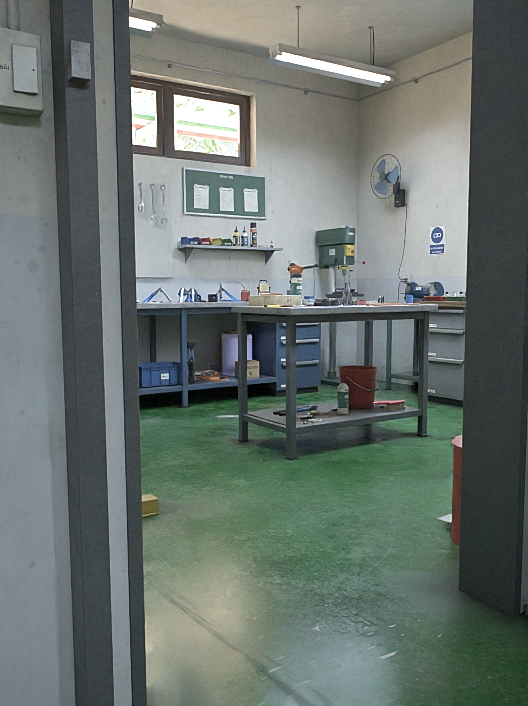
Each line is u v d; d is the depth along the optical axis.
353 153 7.030
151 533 2.592
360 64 5.513
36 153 1.094
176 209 5.978
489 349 1.931
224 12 5.311
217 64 6.080
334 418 3.983
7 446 1.108
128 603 1.252
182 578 2.184
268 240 6.540
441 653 1.724
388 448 3.965
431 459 3.702
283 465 3.592
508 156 1.838
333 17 5.420
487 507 1.972
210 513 2.822
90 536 1.122
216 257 6.240
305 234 6.778
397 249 6.651
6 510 1.116
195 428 4.578
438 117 6.102
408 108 6.410
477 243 1.945
